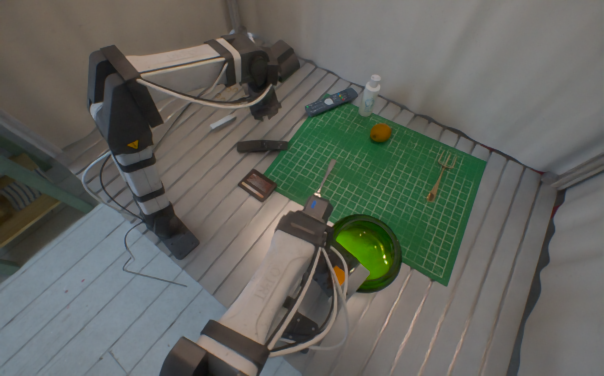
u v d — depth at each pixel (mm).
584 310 505
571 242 632
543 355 526
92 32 725
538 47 595
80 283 1459
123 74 327
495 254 683
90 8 696
